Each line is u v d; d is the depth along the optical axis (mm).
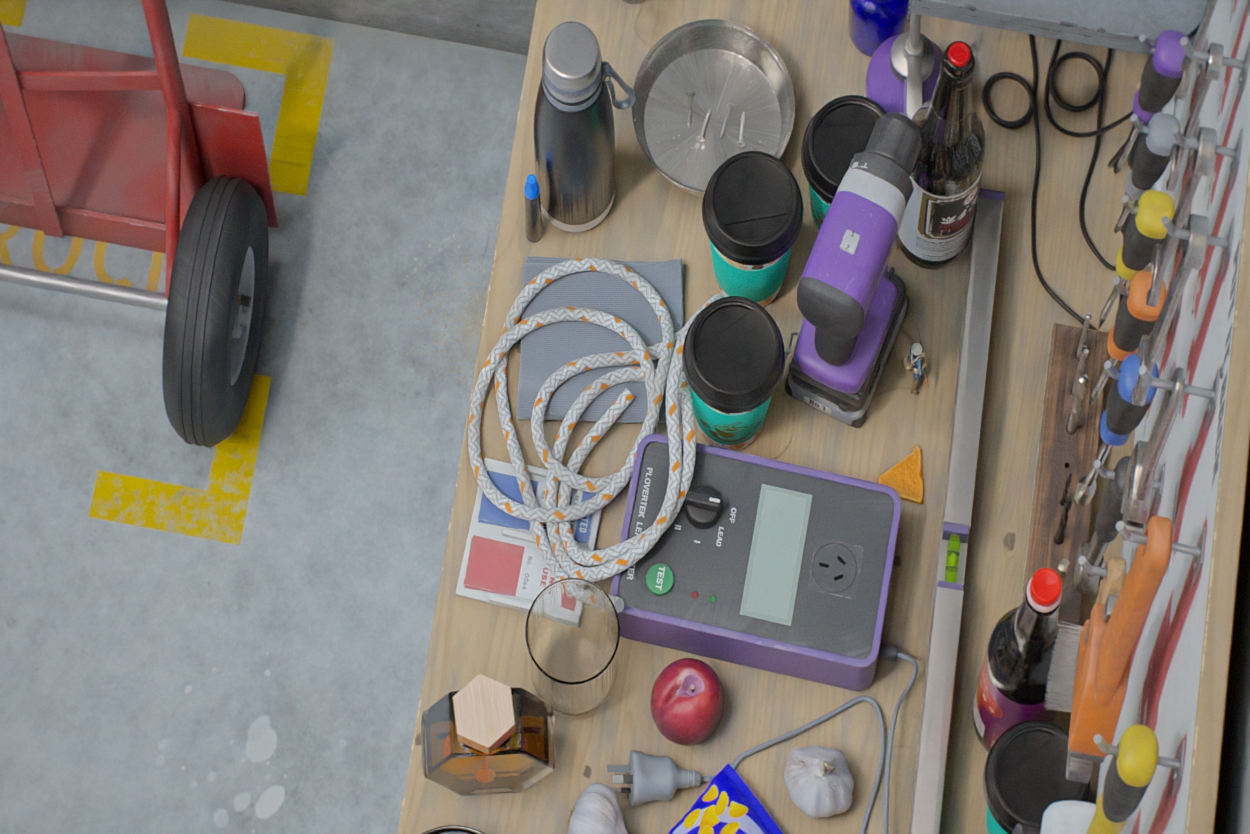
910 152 3071
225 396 4040
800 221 3169
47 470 4197
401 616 4136
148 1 3787
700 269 3287
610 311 3268
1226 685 2283
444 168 4318
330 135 4333
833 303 3011
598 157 3188
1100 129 3255
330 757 4082
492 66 4362
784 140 3286
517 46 4352
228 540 4167
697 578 3129
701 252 3292
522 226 3302
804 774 3085
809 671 3135
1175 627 2492
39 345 4247
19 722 4098
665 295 3271
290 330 4252
